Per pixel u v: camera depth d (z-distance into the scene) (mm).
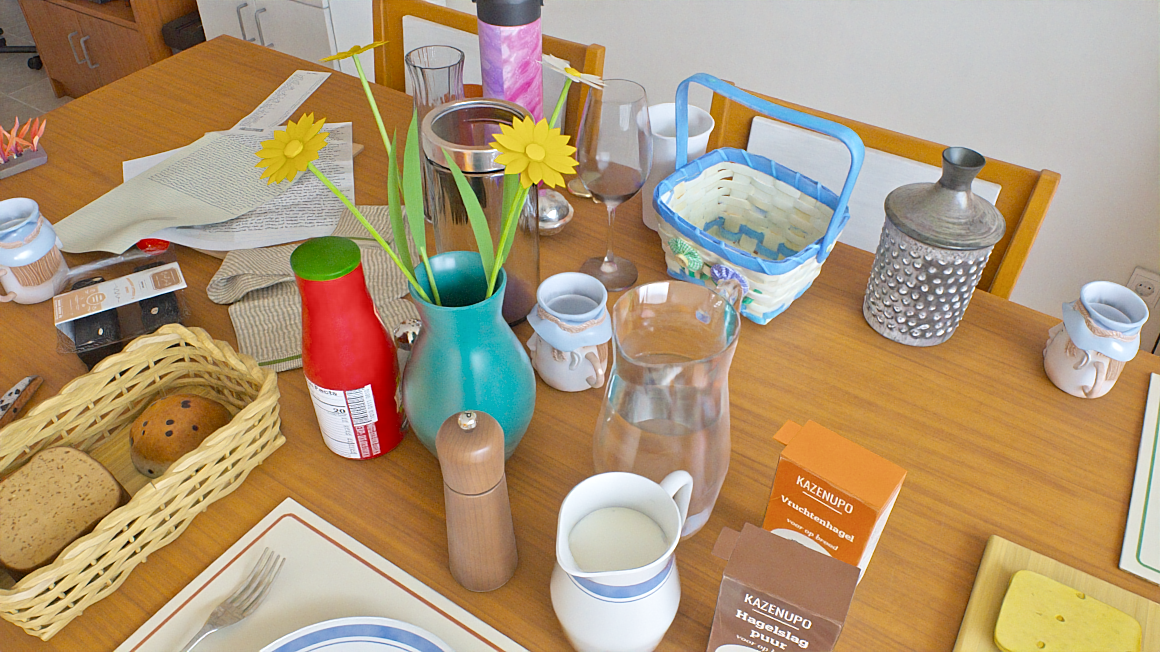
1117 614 634
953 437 807
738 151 960
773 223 976
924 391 853
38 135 1173
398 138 1227
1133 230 1698
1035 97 1667
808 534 638
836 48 1846
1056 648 614
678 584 610
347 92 1335
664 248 942
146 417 749
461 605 669
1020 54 1637
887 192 1079
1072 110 1639
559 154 507
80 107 1301
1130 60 1527
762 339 909
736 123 1128
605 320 815
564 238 1046
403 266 612
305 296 667
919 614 666
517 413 705
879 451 793
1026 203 978
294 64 1411
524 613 664
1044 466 781
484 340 664
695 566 698
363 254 994
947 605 672
